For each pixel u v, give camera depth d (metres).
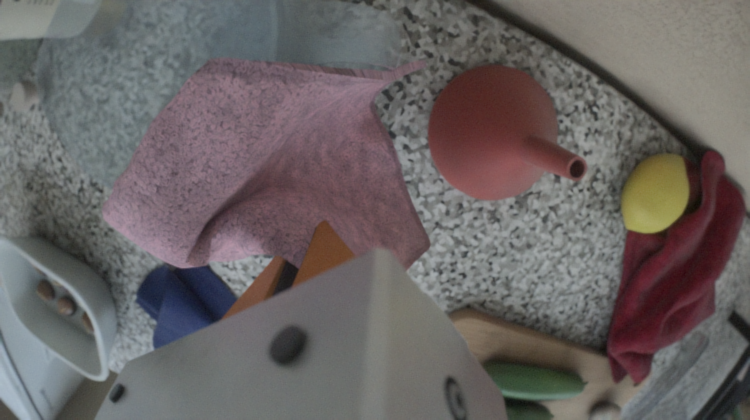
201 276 0.274
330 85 0.105
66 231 0.267
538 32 0.221
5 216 0.265
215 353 0.054
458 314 0.274
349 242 0.146
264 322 0.052
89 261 0.278
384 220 0.197
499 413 0.061
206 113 0.085
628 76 0.200
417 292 0.052
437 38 0.209
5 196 0.256
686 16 0.087
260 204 0.118
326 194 0.168
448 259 0.265
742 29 0.058
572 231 0.255
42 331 0.270
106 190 0.251
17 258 0.254
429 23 0.205
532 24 0.211
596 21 0.152
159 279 0.275
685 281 0.226
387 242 0.187
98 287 0.265
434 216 0.253
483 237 0.258
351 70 0.112
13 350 0.521
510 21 0.227
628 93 0.234
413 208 0.216
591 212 0.249
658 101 0.204
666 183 0.190
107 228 0.264
